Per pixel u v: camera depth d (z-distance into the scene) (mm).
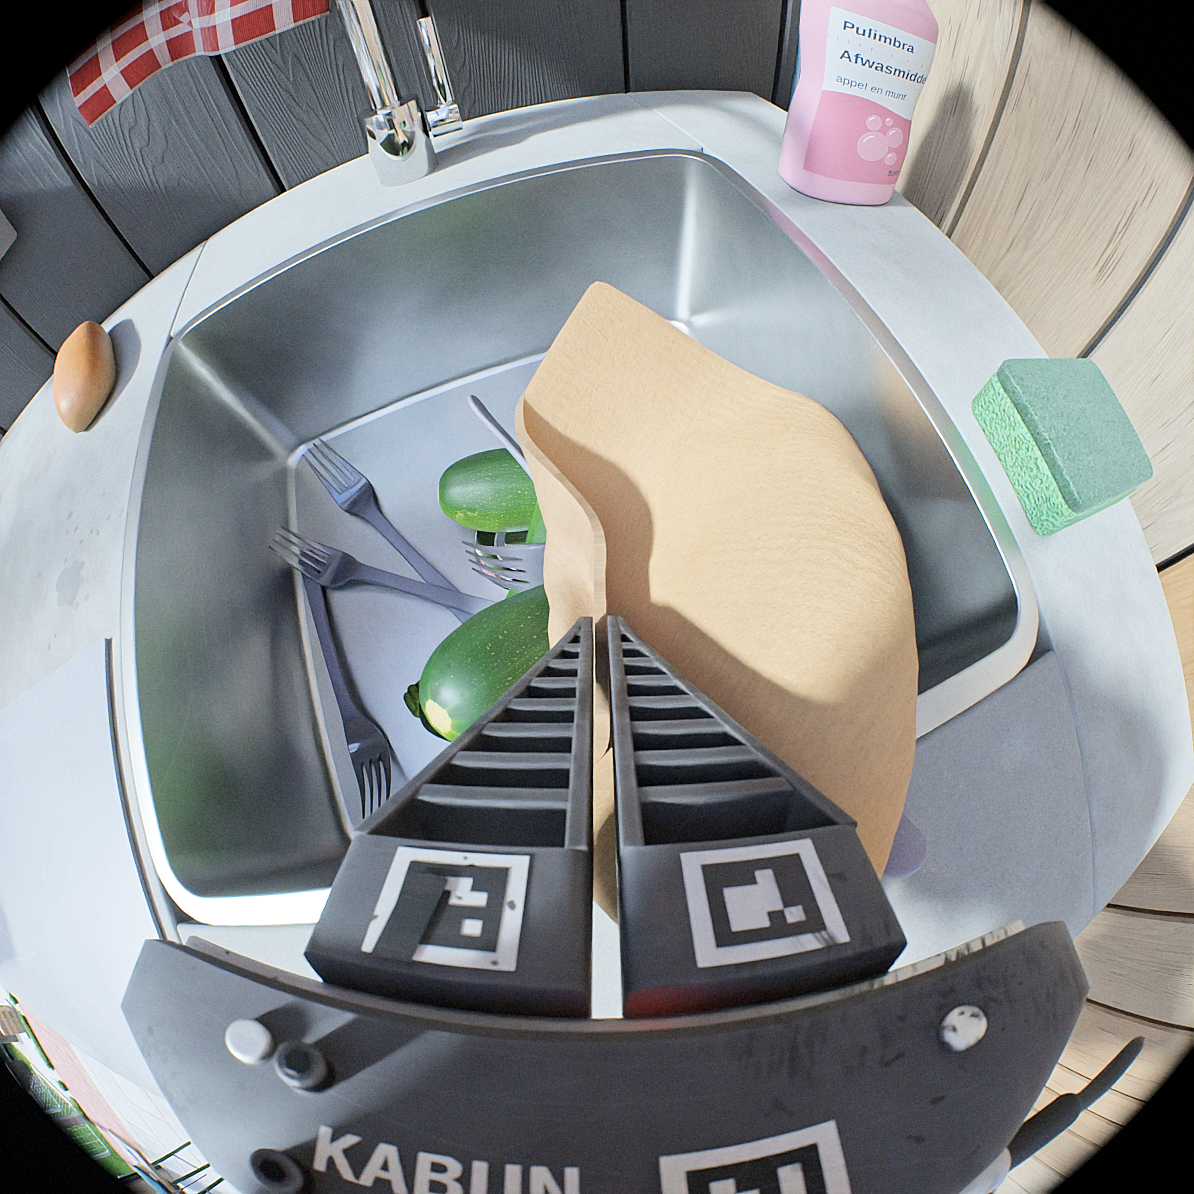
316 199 244
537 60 225
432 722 177
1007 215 174
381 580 312
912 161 220
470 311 310
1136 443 124
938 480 173
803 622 123
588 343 204
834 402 228
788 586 135
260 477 313
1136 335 124
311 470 359
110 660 158
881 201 203
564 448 211
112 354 216
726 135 235
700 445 215
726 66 246
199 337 225
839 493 157
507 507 293
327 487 340
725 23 197
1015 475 149
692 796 74
